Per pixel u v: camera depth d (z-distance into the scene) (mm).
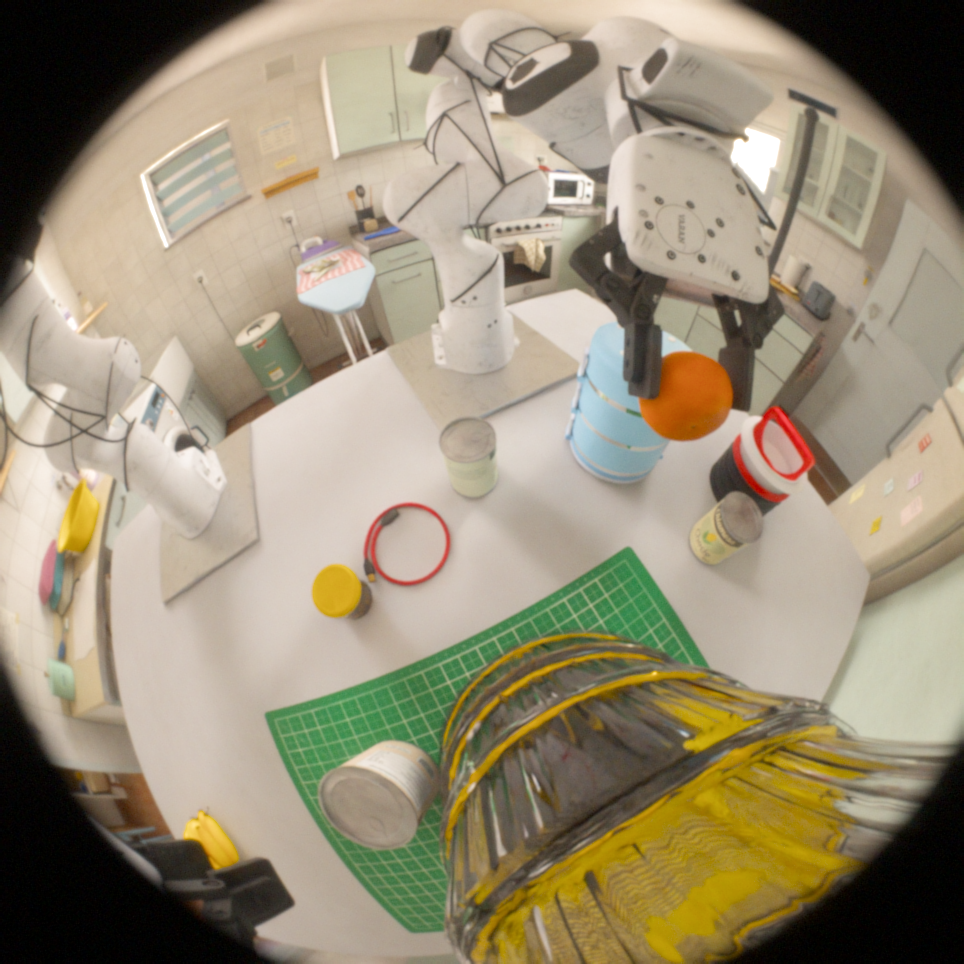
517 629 355
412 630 357
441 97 220
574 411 438
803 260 945
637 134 93
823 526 397
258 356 1399
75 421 123
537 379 573
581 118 123
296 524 435
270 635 338
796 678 266
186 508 370
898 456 392
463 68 172
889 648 175
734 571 377
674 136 79
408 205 307
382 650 341
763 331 132
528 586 387
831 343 1073
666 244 111
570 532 424
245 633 334
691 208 99
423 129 895
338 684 312
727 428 525
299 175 866
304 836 163
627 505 443
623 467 416
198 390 1397
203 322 1213
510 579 392
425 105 760
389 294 1484
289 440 530
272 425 556
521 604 374
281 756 237
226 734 235
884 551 299
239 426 1777
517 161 287
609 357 317
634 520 430
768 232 1055
